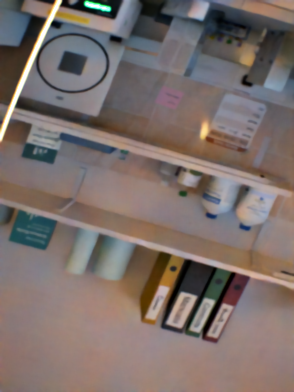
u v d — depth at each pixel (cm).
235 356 253.4
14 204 222.0
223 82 225.2
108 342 257.7
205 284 221.8
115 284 251.5
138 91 232.9
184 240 233.5
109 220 232.5
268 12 163.5
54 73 217.4
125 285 251.2
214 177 222.8
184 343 254.3
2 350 264.1
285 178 234.4
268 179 212.9
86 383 263.4
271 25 184.4
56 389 265.8
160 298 225.2
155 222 244.1
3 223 237.9
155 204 242.5
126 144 213.2
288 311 246.7
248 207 219.0
